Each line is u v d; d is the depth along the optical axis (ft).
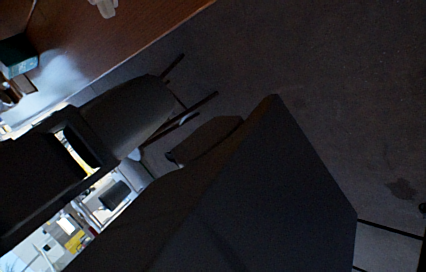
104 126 0.296
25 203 0.229
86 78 2.252
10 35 2.802
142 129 0.314
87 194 24.755
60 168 0.267
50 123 0.290
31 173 0.244
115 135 0.300
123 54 1.661
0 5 2.459
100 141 0.299
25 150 0.249
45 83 3.073
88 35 1.792
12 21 2.519
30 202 0.232
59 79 2.692
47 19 2.033
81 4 1.619
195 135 0.199
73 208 12.461
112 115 0.300
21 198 0.228
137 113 0.311
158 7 1.230
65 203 0.288
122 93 0.309
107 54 1.786
